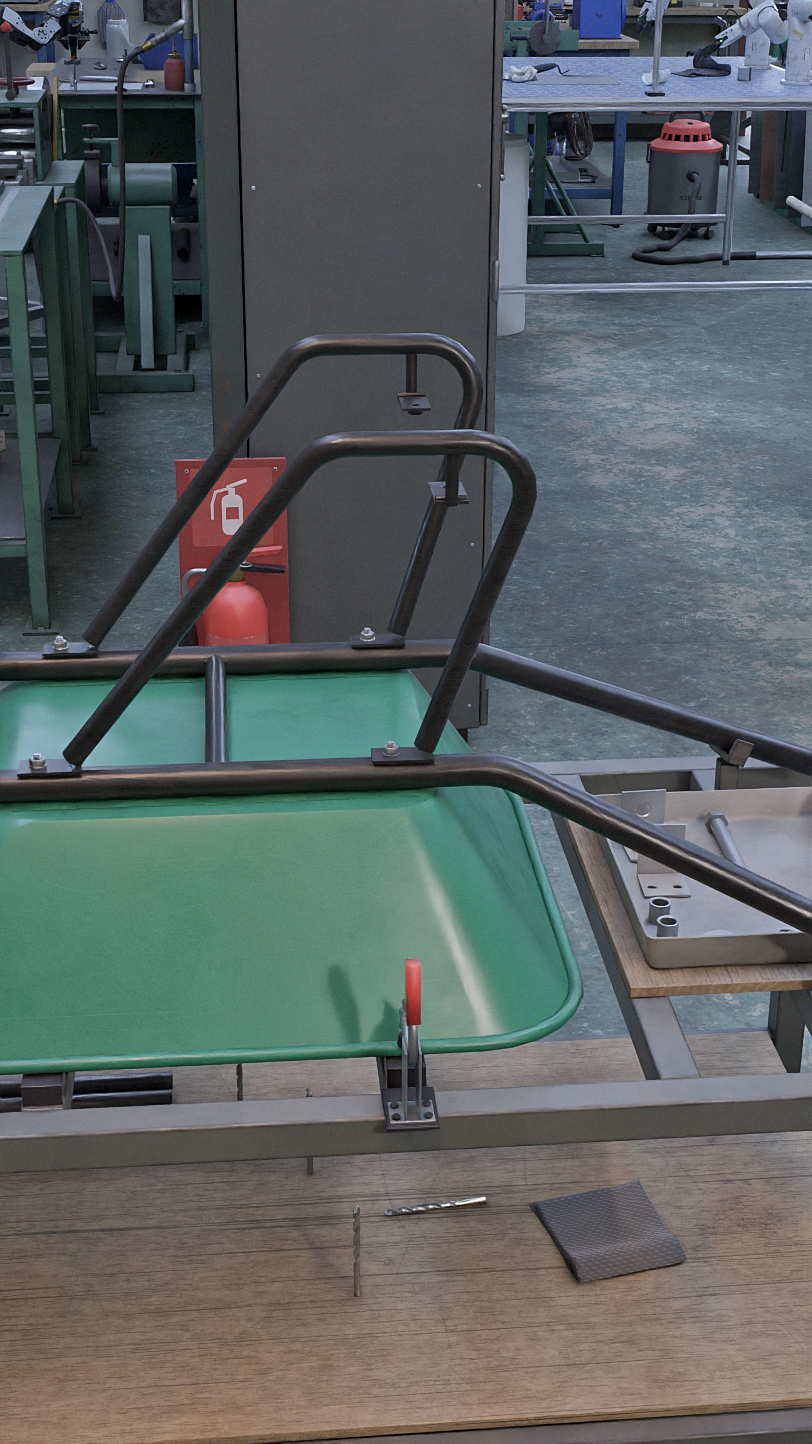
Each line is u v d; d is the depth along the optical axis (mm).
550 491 5470
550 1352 2037
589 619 4544
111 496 5402
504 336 7260
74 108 7023
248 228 3395
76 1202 2260
